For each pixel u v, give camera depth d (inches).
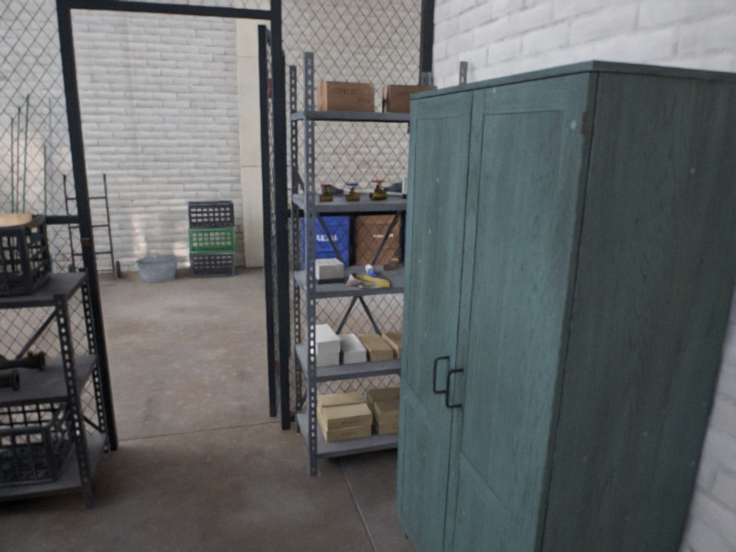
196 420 119.61
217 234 253.95
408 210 72.10
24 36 212.47
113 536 84.00
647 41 53.49
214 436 113.39
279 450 108.83
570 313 41.13
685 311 44.34
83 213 94.66
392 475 101.35
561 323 41.20
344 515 90.27
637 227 40.76
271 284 110.43
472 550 58.72
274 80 98.00
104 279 233.65
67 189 231.12
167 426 116.83
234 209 253.14
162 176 240.85
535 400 45.20
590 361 42.78
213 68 235.34
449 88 57.83
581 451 45.00
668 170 40.26
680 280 43.33
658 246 41.80
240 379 140.29
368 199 96.93
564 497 45.83
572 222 39.25
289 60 243.20
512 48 77.55
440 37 101.03
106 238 240.66
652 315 43.41
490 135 50.17
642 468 47.68
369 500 94.17
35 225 81.11
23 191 215.69
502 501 51.70
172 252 250.34
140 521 87.57
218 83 237.40
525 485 47.37
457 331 59.44
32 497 86.94
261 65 99.54
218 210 245.74
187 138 239.78
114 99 227.68
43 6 211.70
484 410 54.39
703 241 42.99
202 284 228.45
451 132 58.19
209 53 233.47
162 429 115.58
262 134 102.75
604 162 38.49
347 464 104.58
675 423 47.42
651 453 47.52
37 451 97.23
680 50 49.79
